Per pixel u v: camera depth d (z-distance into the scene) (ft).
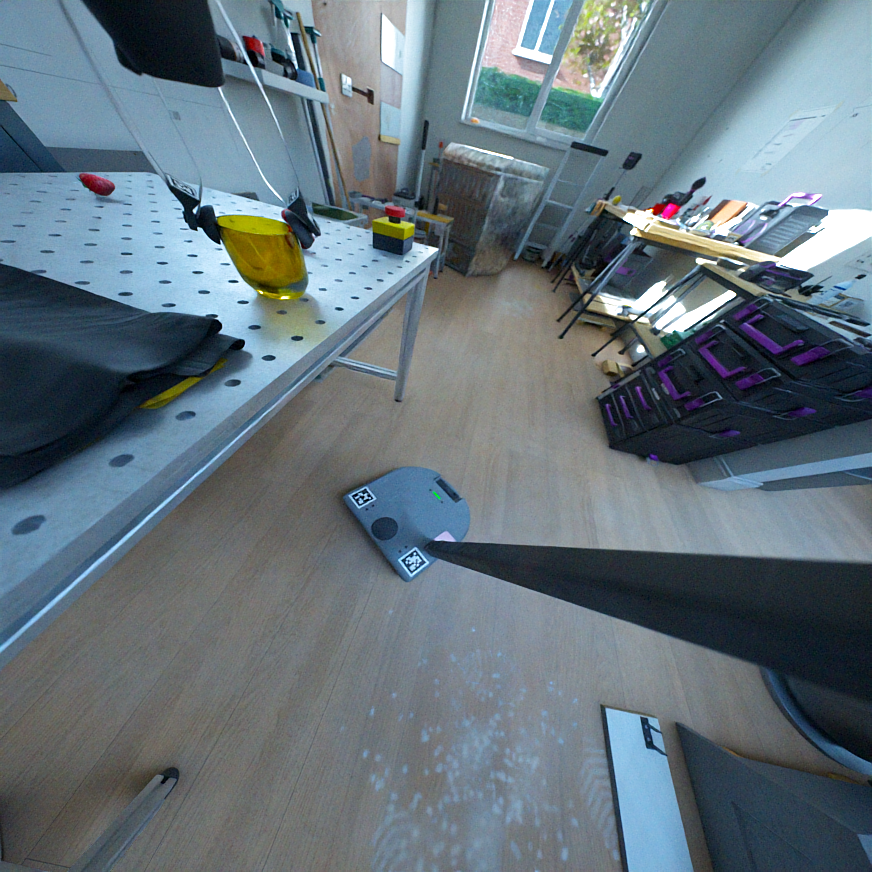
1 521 0.409
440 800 1.603
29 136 1.560
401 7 5.884
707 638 0.345
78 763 1.468
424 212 6.698
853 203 3.516
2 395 0.479
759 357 2.611
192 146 3.403
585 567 0.534
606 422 4.357
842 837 1.297
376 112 6.545
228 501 2.539
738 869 1.528
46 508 0.431
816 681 0.265
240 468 2.783
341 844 1.447
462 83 8.088
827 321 2.916
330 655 1.945
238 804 1.472
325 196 5.583
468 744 1.775
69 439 0.490
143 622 1.885
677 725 2.020
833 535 3.686
